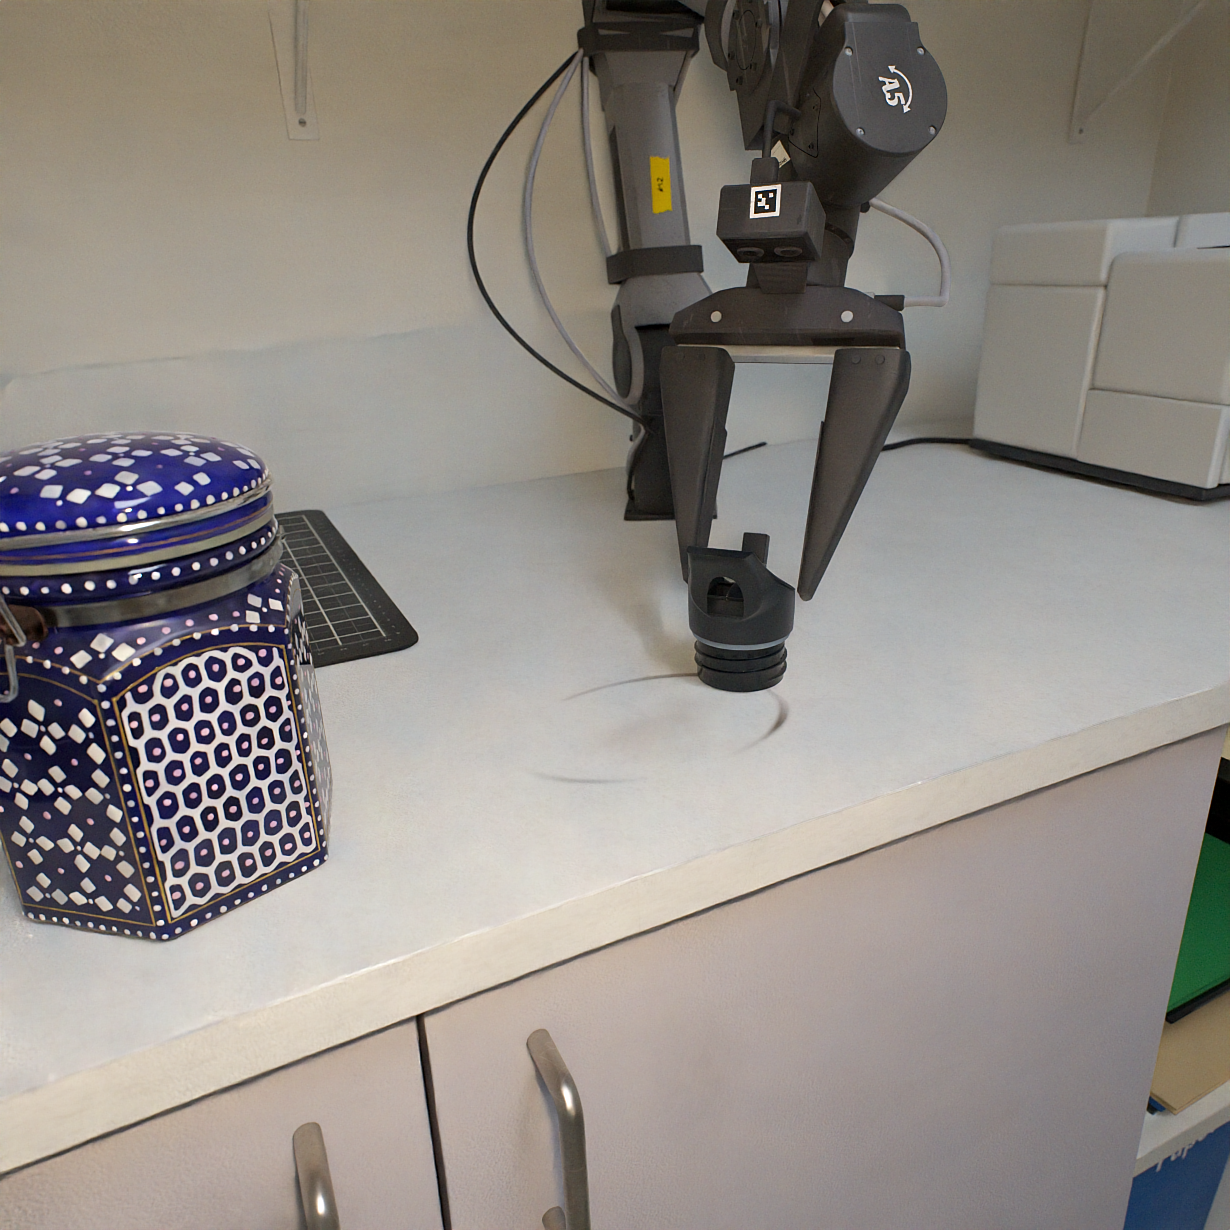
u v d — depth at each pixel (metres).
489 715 0.458
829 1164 0.480
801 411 1.055
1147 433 0.774
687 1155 0.428
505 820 0.373
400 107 0.784
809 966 0.425
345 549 0.721
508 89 0.816
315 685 0.376
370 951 0.306
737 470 0.937
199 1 0.705
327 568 0.678
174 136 0.723
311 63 0.747
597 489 0.885
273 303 0.787
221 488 0.294
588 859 0.347
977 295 1.112
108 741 0.285
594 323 0.915
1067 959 0.518
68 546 0.271
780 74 0.465
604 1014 0.378
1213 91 1.094
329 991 0.294
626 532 0.746
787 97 0.463
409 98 0.784
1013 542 0.683
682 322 0.499
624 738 0.431
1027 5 1.017
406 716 0.461
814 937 0.420
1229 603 0.558
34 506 0.268
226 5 0.713
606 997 0.376
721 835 0.358
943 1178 0.532
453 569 0.675
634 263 0.731
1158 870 0.530
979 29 1.001
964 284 1.099
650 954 0.379
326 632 0.561
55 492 0.271
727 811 0.373
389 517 0.817
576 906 0.328
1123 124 1.126
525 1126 0.378
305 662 0.352
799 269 0.464
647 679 0.490
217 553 0.296
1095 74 1.078
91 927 0.319
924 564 0.645
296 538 0.754
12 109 0.679
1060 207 1.125
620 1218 0.421
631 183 0.735
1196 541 0.669
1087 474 0.834
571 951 0.333
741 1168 0.449
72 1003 0.291
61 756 0.292
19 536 0.271
